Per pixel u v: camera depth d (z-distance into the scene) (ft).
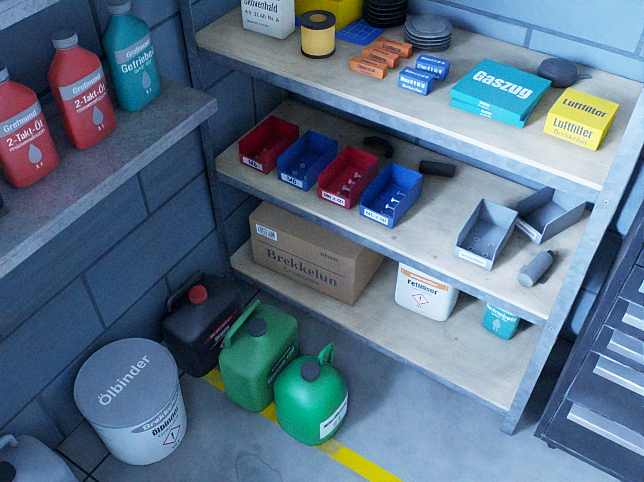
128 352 5.721
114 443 5.513
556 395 5.084
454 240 5.349
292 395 5.622
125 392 5.437
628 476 5.211
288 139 6.008
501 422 6.148
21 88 3.564
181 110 4.410
